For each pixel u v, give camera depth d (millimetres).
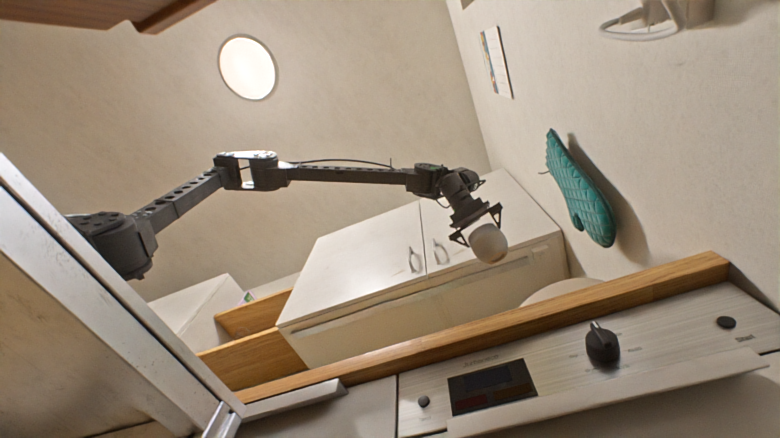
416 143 1977
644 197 536
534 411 335
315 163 2032
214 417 368
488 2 985
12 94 1824
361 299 1156
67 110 1868
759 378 314
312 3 1633
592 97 588
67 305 269
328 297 1230
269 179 782
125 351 301
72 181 2075
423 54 1746
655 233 540
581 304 434
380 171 816
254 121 1906
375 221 1688
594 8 496
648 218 546
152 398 324
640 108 471
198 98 1843
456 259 1110
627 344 389
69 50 1723
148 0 183
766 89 294
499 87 1175
